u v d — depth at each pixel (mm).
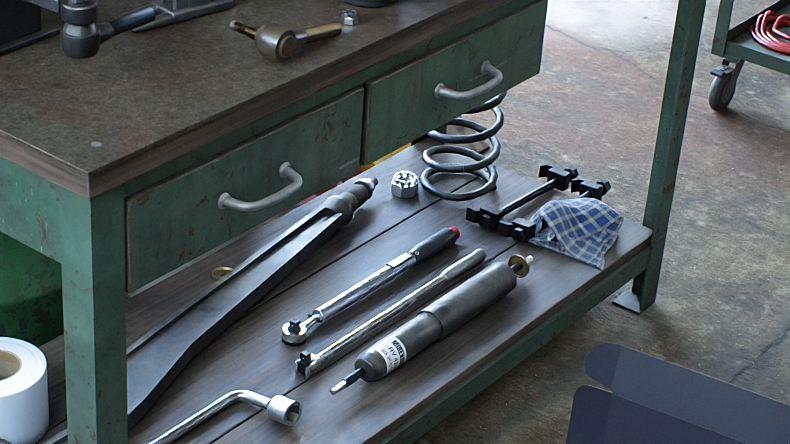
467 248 3052
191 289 2871
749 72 4205
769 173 3737
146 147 1817
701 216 3545
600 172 3687
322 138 2130
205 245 2013
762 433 2329
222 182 1996
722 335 3152
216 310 2761
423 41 2196
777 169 3756
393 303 2876
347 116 2158
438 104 2327
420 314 2761
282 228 3070
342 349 2746
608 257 3058
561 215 3064
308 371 2661
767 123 3958
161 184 1909
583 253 3053
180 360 2636
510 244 3075
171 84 1951
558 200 3231
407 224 3113
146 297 2841
